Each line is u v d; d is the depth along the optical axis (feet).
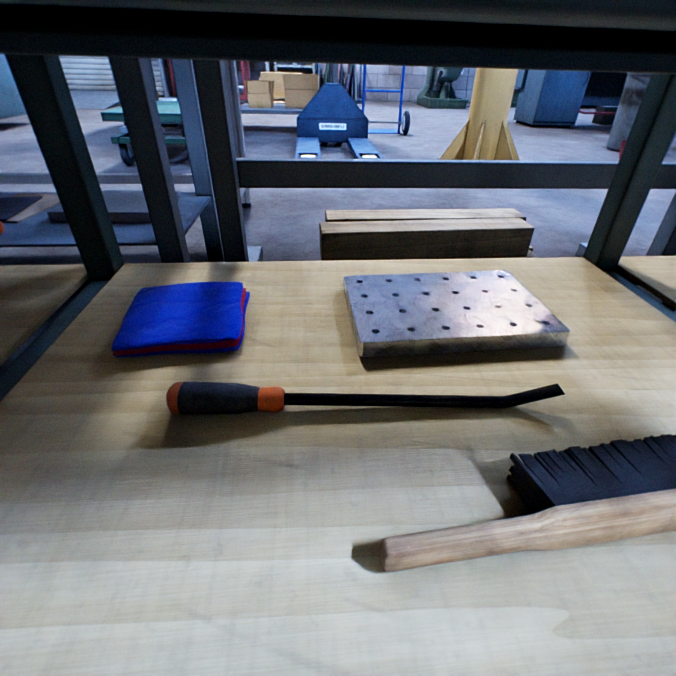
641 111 2.289
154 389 1.579
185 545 1.077
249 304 2.146
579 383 1.677
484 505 1.199
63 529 1.105
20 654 0.873
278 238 4.848
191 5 0.174
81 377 1.627
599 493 1.108
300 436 1.400
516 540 1.022
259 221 5.343
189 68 3.312
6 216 3.172
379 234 3.469
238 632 0.917
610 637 0.929
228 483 1.238
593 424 1.485
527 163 3.092
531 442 1.405
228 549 1.071
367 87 22.936
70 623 0.923
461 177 3.105
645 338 1.974
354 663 0.876
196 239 4.754
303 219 5.456
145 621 0.930
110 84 21.359
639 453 1.237
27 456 1.302
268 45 0.233
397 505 1.191
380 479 1.264
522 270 2.599
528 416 1.510
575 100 14.179
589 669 0.878
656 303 2.358
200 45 0.231
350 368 1.719
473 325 1.874
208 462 1.300
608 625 0.949
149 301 1.991
